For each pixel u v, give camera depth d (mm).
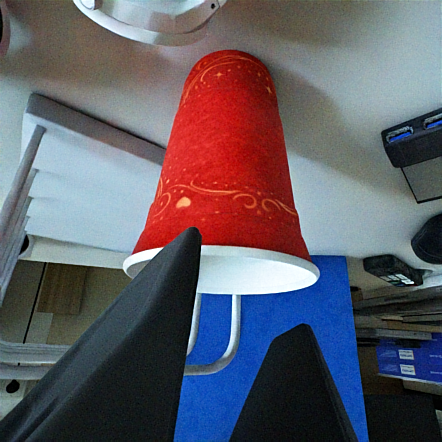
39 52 144
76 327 1150
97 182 228
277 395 70
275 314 414
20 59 148
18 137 207
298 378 69
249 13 123
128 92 165
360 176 236
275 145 118
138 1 81
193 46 137
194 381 387
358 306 741
